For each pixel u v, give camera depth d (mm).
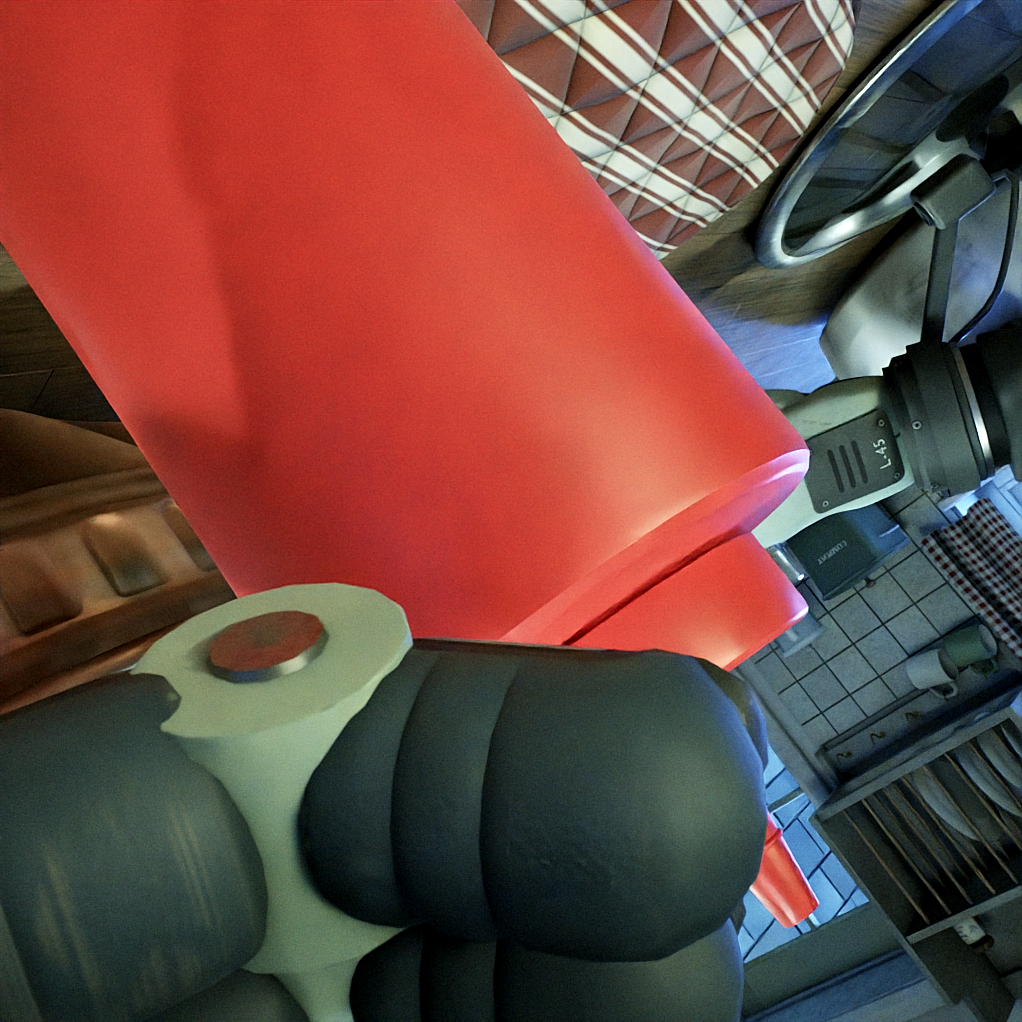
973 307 725
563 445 92
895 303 755
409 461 93
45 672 223
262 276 98
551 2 263
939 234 476
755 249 596
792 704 3227
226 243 99
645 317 101
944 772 2867
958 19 484
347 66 103
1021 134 560
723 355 107
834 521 2757
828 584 2800
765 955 3782
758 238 581
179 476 108
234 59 102
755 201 554
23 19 106
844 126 511
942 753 2752
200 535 112
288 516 98
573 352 96
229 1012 52
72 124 105
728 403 101
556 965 50
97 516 251
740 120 390
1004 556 2748
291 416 97
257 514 100
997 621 2780
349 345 95
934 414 458
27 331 294
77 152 105
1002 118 570
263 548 101
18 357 301
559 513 91
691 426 96
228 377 99
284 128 100
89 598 236
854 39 463
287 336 97
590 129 316
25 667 223
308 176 99
